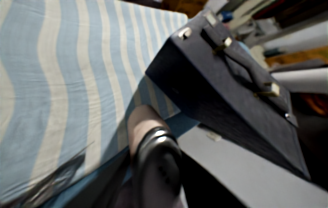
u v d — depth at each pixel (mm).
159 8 1267
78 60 149
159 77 136
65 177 115
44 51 140
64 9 168
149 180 55
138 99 165
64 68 140
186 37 68
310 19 1497
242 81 87
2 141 112
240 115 72
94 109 137
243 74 91
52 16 158
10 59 129
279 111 93
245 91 84
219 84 72
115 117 143
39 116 120
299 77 527
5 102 118
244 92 83
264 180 482
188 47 69
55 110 125
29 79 127
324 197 453
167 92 163
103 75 155
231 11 2114
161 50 80
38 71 131
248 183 474
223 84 74
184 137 815
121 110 149
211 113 100
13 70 126
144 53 202
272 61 2485
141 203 52
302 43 2414
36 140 116
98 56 162
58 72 137
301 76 525
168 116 177
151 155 58
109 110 143
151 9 251
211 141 704
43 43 142
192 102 115
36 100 123
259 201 432
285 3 1435
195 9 1038
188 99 118
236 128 87
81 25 169
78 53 152
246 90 85
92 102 138
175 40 65
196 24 82
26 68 129
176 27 280
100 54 164
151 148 59
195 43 74
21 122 117
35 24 147
